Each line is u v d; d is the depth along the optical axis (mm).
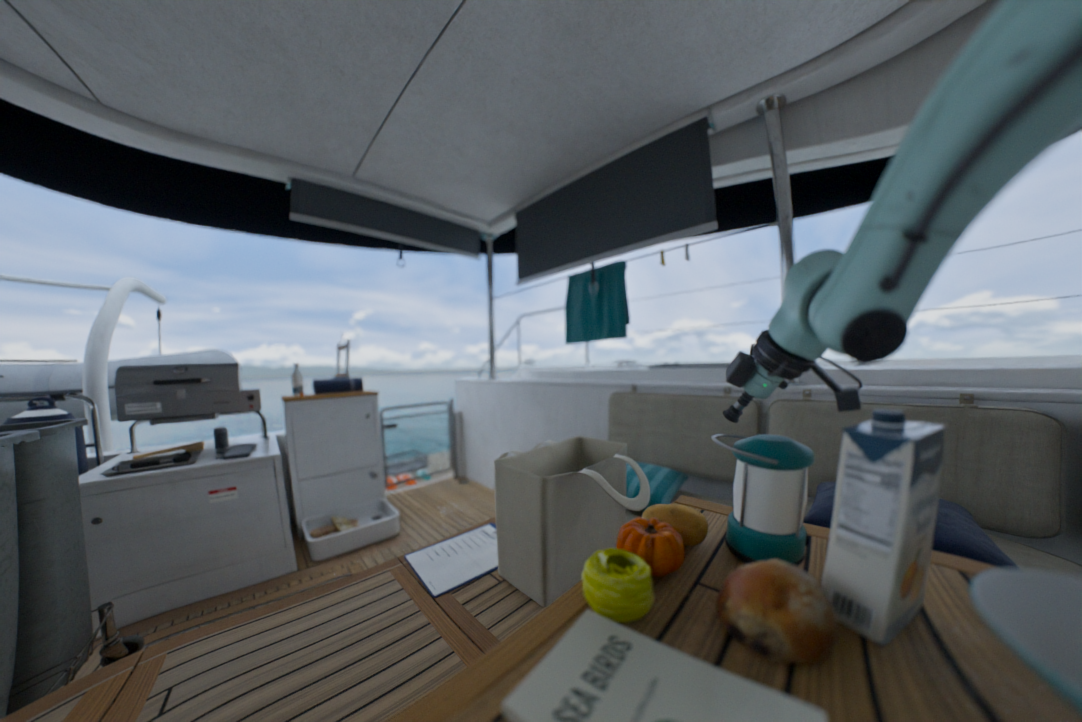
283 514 1350
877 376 956
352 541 1587
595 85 1080
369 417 1960
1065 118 130
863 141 934
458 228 2200
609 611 277
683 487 1376
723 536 416
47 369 1492
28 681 623
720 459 1195
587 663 223
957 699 173
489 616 640
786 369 325
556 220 1815
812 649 198
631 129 1325
